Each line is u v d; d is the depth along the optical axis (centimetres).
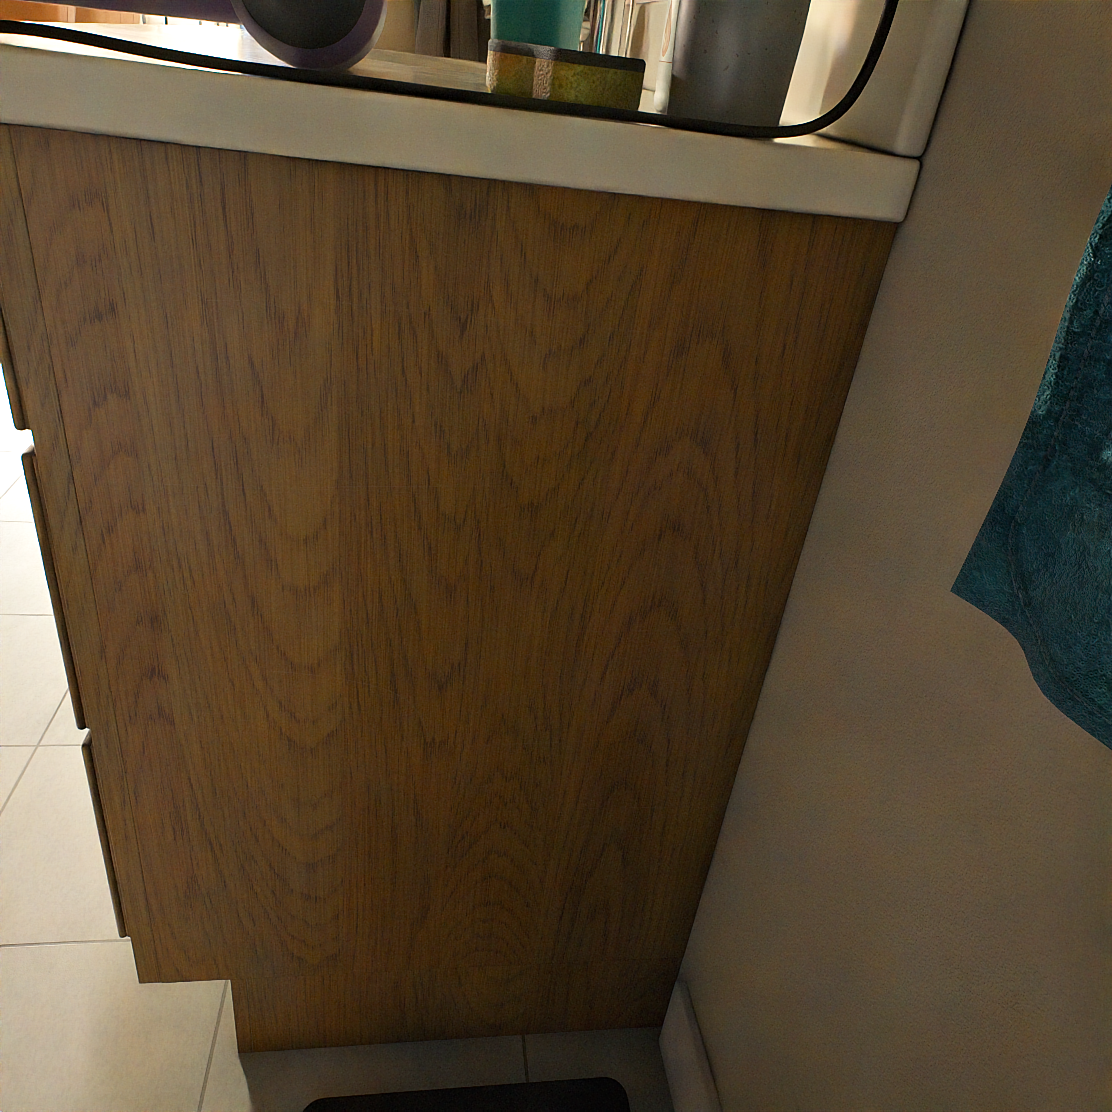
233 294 49.4
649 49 103.8
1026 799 40.4
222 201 46.9
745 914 72.2
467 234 49.4
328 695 64.5
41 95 42.8
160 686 62.1
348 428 54.3
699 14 49.0
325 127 45.0
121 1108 79.7
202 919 74.8
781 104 51.8
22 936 92.8
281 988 80.8
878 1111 51.8
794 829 63.7
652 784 73.7
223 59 43.8
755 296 53.4
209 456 54.0
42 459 52.8
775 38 48.8
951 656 46.2
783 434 58.5
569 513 59.4
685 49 50.4
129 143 45.0
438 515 58.2
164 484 54.5
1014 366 42.1
